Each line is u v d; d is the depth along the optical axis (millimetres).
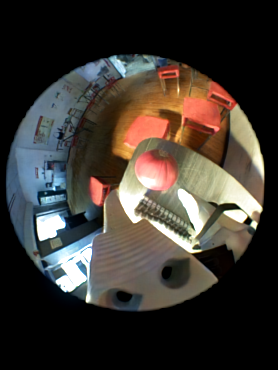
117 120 1114
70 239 742
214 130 227
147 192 171
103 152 1310
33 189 1457
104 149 1294
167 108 673
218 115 153
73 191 2463
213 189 98
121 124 1072
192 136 606
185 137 653
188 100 231
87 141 1681
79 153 1974
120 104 1063
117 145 1131
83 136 1871
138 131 454
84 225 1196
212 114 177
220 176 88
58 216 2776
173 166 89
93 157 1495
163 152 95
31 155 973
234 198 66
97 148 1412
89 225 1269
